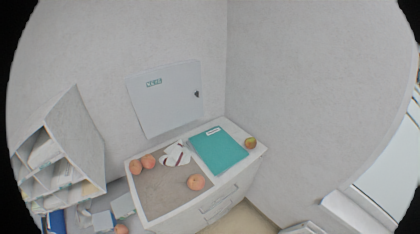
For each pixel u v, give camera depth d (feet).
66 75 0.828
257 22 1.613
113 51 1.216
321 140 1.467
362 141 0.899
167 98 1.844
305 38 1.182
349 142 1.080
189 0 1.464
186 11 1.553
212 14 1.827
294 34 1.274
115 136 1.753
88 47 0.929
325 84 1.210
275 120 2.101
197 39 1.938
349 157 1.093
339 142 1.218
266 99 2.109
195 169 1.983
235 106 2.869
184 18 1.604
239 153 2.225
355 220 0.823
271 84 1.915
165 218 1.269
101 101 1.386
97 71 1.176
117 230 1.019
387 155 0.637
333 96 1.164
